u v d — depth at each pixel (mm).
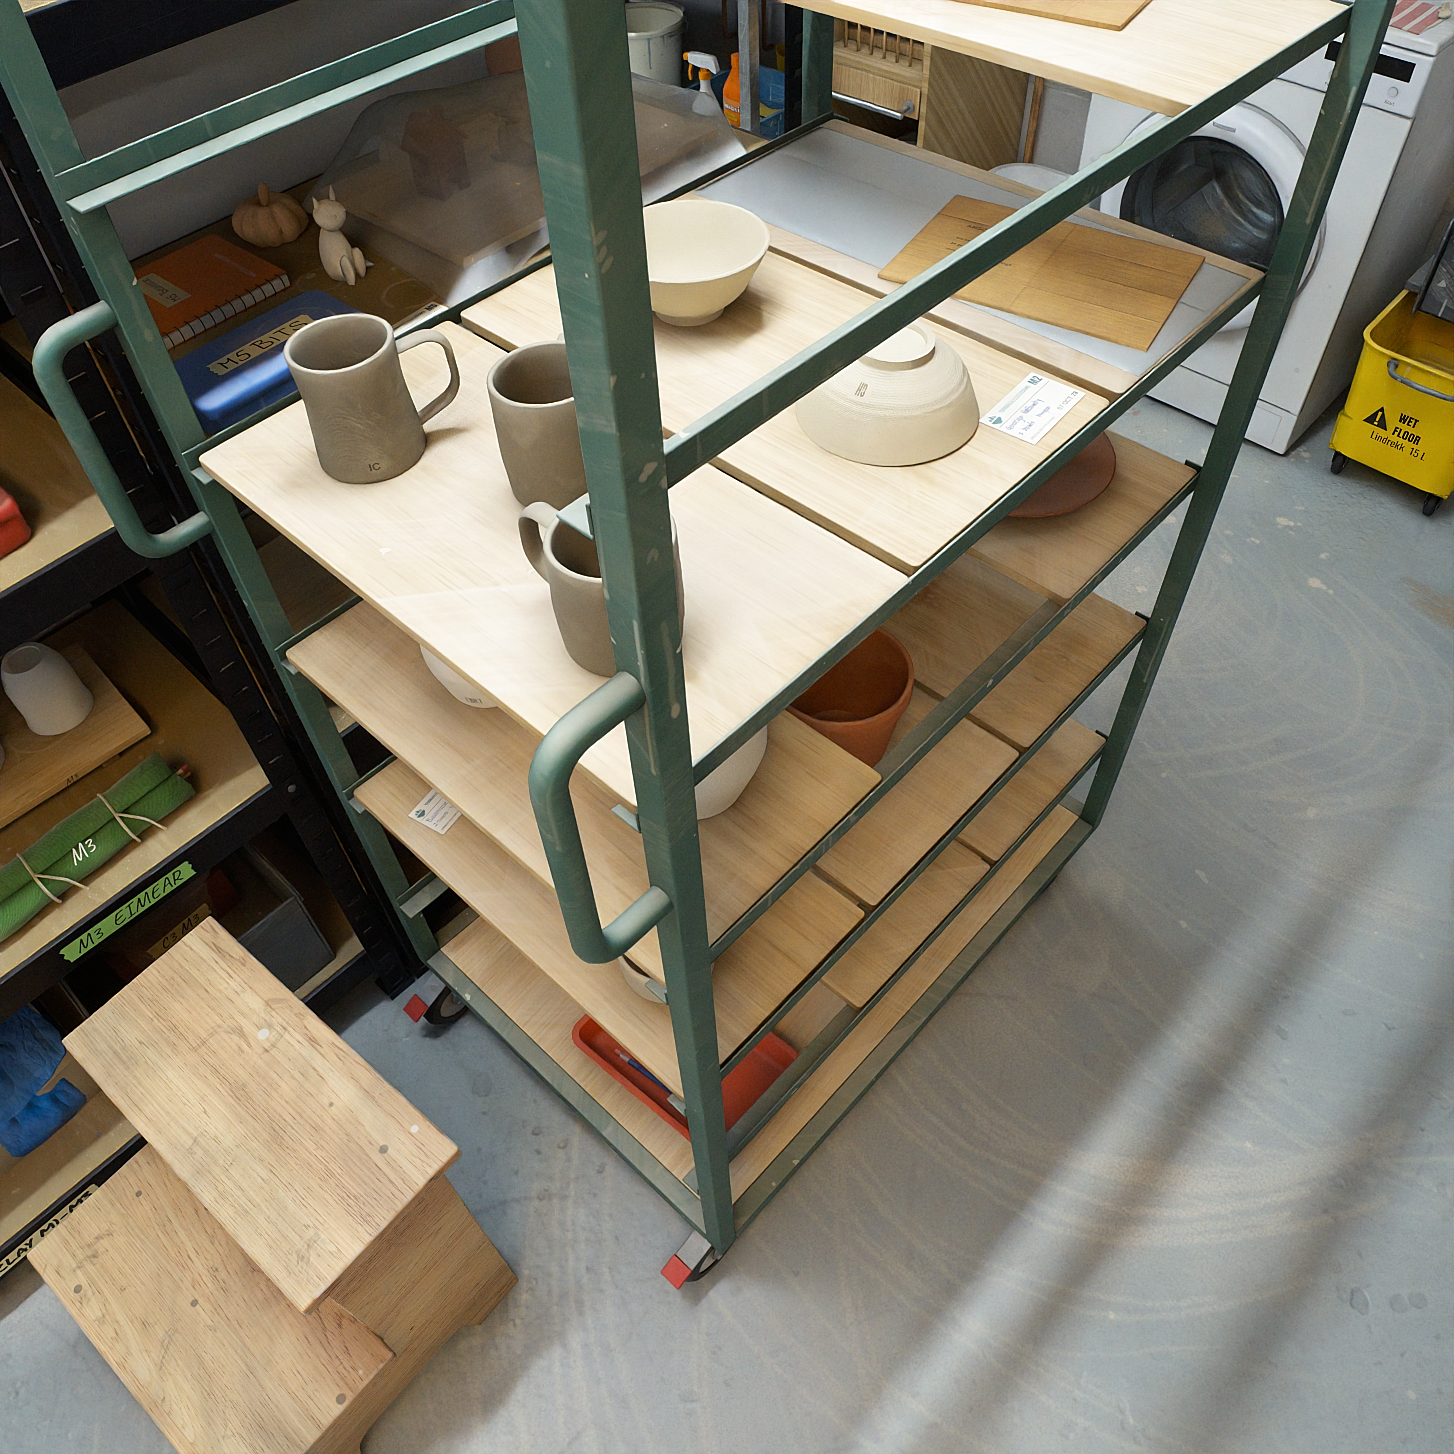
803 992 1106
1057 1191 1491
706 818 954
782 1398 1350
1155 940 1717
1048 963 1701
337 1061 1117
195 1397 1148
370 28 1385
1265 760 1921
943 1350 1376
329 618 1119
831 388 869
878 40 2747
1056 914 1753
